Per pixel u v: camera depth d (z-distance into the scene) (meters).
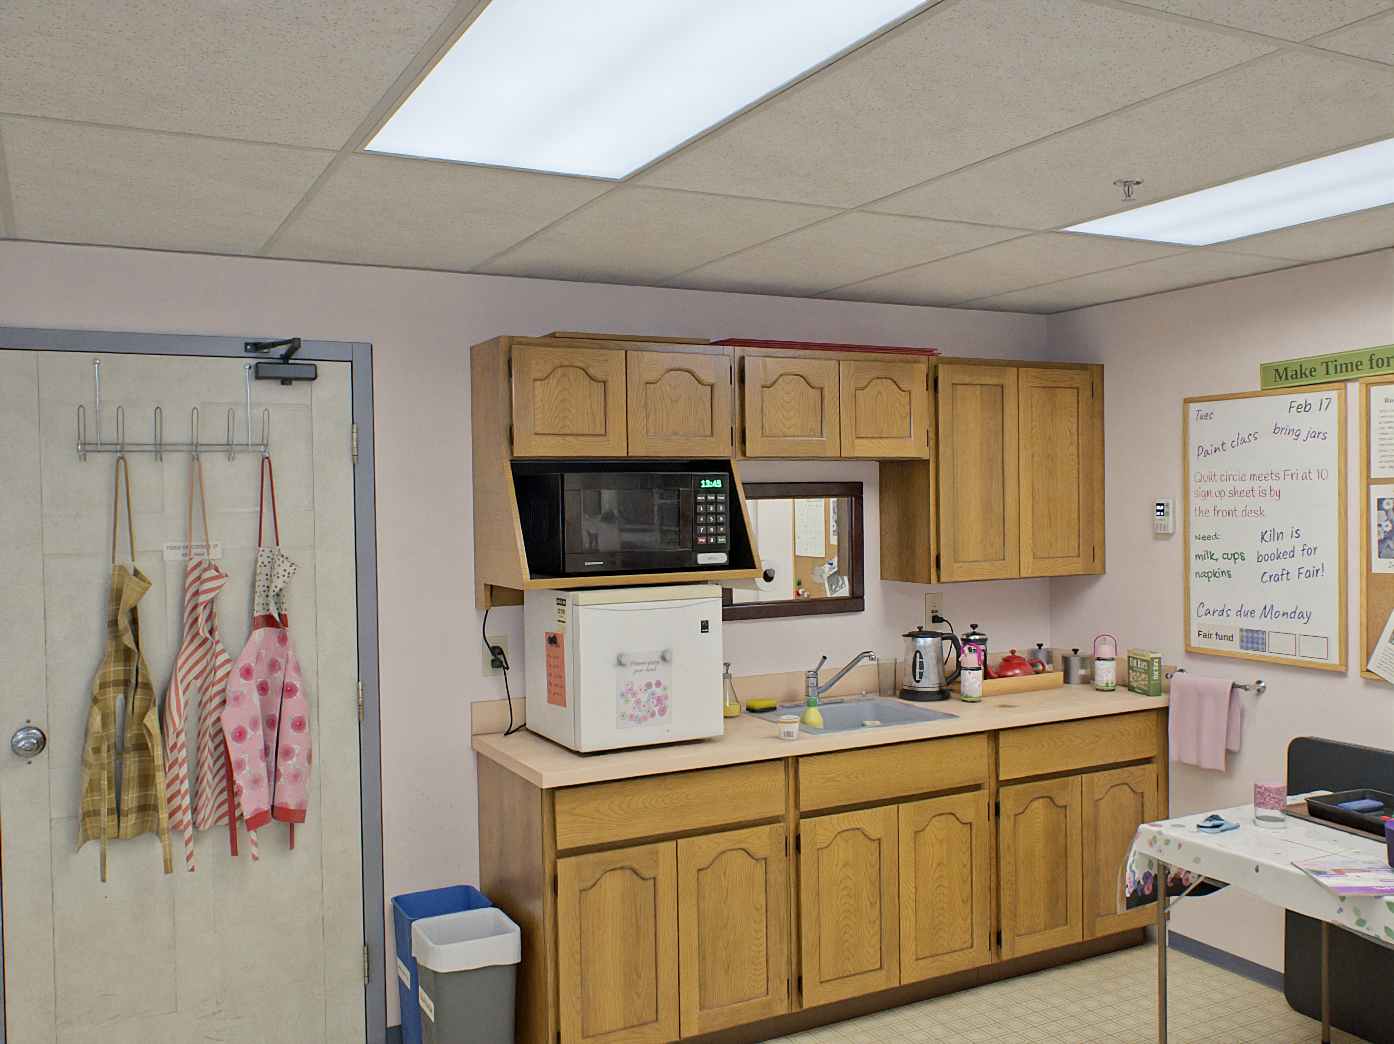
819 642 4.387
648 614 3.499
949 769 3.893
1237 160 2.613
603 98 2.152
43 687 3.247
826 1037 3.714
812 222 3.147
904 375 4.151
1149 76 2.071
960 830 3.928
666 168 2.606
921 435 4.187
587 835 3.321
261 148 2.412
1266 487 3.983
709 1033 3.607
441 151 2.464
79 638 3.287
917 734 3.804
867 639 4.484
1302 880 2.870
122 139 2.338
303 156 2.472
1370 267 3.669
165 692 3.389
